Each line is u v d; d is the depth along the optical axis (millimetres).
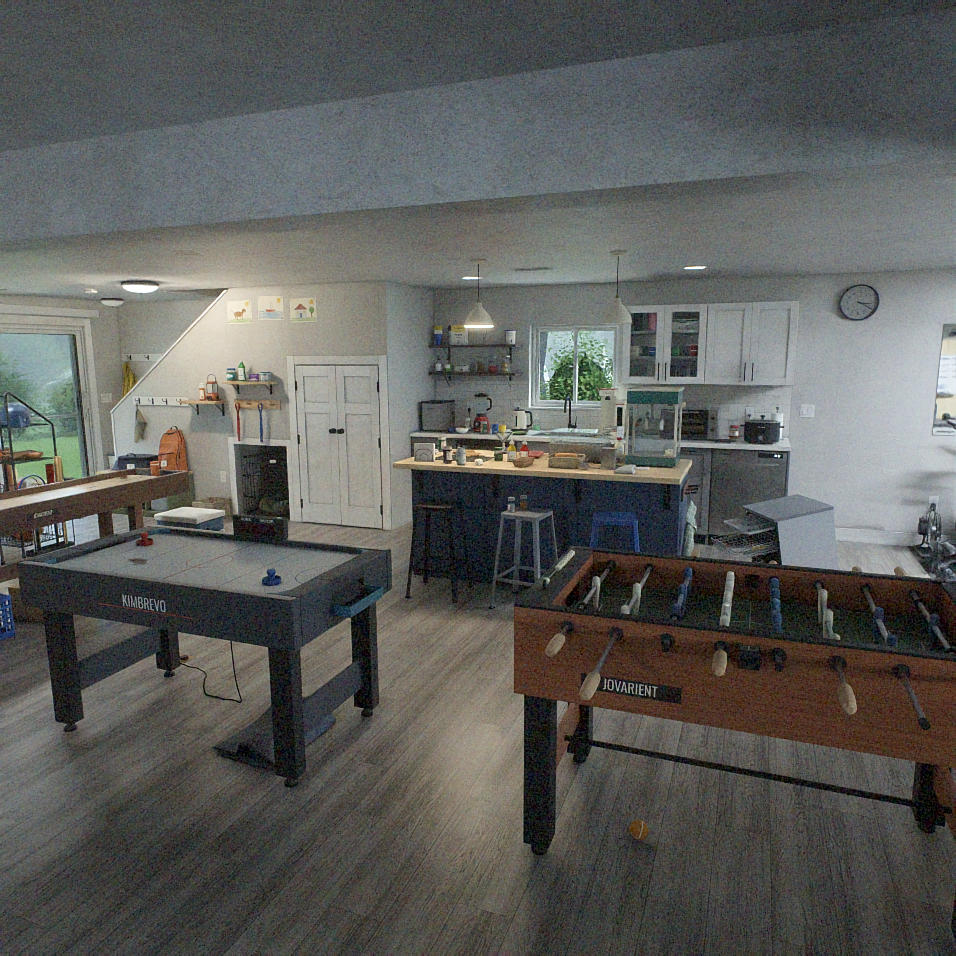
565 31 1508
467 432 7173
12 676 3849
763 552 5264
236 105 1943
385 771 2952
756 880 2331
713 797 2767
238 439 7402
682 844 2503
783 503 5091
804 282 6286
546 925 2152
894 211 3471
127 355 9169
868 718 1954
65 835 2569
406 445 7163
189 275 6068
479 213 2001
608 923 2159
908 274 5999
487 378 7487
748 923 2155
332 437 7043
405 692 3640
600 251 4779
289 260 5141
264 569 3093
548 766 2364
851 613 2561
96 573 2967
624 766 2977
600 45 1577
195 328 7440
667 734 3225
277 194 2025
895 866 2390
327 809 2707
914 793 2585
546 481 5064
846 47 1488
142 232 2277
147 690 3678
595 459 5114
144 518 7565
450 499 5358
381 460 6883
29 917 2195
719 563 2729
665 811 2684
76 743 3179
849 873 2359
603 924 2155
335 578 2886
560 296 7074
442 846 2500
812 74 1517
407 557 6056
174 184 2145
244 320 7203
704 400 6739
